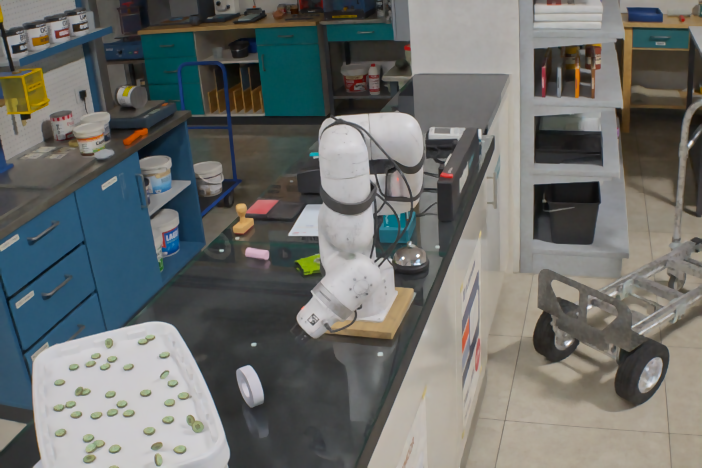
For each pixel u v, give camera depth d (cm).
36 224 293.7
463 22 351.2
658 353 280.3
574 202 410.3
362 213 128.8
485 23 348.4
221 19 662.5
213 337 162.3
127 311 358.7
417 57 364.3
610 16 371.6
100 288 337.1
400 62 442.3
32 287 292.9
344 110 705.4
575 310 303.3
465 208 212.8
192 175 417.5
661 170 510.5
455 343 227.4
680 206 339.9
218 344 159.6
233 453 127.4
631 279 321.2
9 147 354.3
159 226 409.7
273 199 225.2
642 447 265.1
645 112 634.7
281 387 144.0
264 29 640.8
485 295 289.2
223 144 640.0
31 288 292.3
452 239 195.4
